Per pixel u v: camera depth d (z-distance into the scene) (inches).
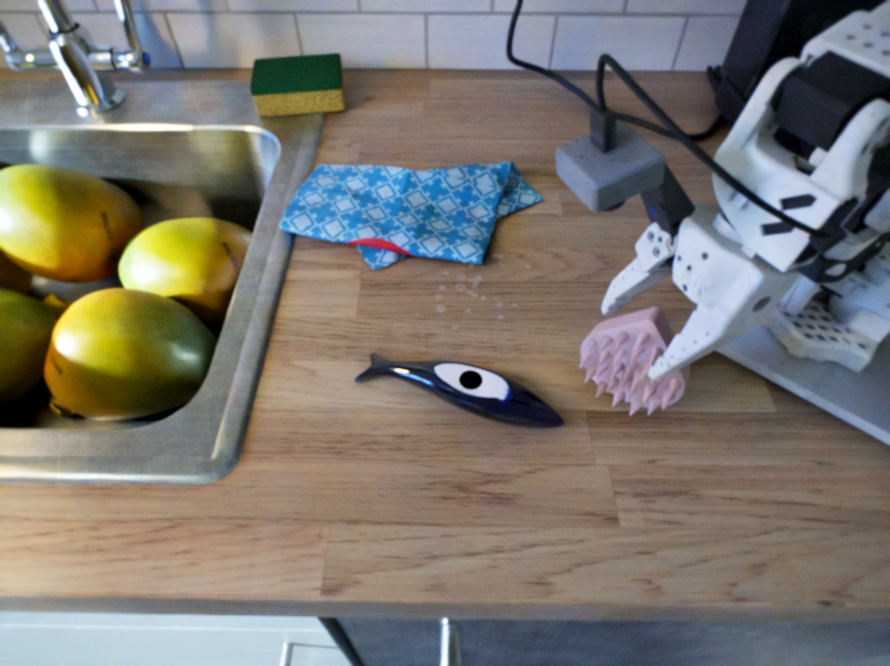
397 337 17.73
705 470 15.03
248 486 14.74
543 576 13.39
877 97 9.41
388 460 15.19
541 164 23.20
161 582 13.29
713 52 27.12
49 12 22.47
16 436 15.50
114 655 23.55
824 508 14.39
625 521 14.19
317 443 15.50
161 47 27.21
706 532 14.02
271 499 14.53
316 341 17.63
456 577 13.37
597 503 14.47
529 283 19.14
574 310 18.42
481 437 15.61
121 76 27.51
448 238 19.67
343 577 13.37
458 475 14.93
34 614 18.12
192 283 23.38
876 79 9.46
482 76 27.51
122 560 13.59
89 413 21.52
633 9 25.68
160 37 26.85
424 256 19.58
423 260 19.81
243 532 14.01
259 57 27.55
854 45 9.78
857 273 15.65
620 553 13.71
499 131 24.64
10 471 14.81
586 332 17.86
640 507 14.41
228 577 13.36
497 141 24.18
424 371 15.88
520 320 18.16
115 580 13.31
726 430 15.75
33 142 25.26
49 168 24.31
